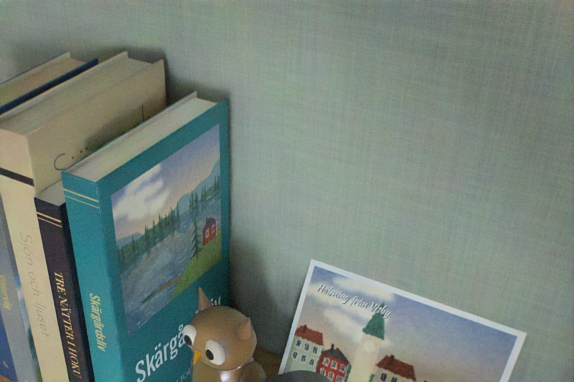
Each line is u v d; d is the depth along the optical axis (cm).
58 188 46.4
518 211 44.2
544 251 44.7
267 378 49.9
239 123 52.2
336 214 51.7
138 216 46.6
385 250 51.0
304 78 47.5
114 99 48.5
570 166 41.2
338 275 54.2
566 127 40.2
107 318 48.8
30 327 55.3
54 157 46.1
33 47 59.6
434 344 51.4
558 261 44.5
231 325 49.0
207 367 51.2
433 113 44.0
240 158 53.8
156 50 52.9
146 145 46.1
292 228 54.6
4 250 50.7
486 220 45.7
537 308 46.9
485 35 40.0
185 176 49.0
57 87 48.4
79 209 44.4
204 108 49.4
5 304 54.4
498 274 47.2
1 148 45.5
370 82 45.1
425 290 51.0
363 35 43.8
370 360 54.0
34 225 47.9
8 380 61.4
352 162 48.8
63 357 54.6
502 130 42.2
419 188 47.1
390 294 52.5
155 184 46.8
